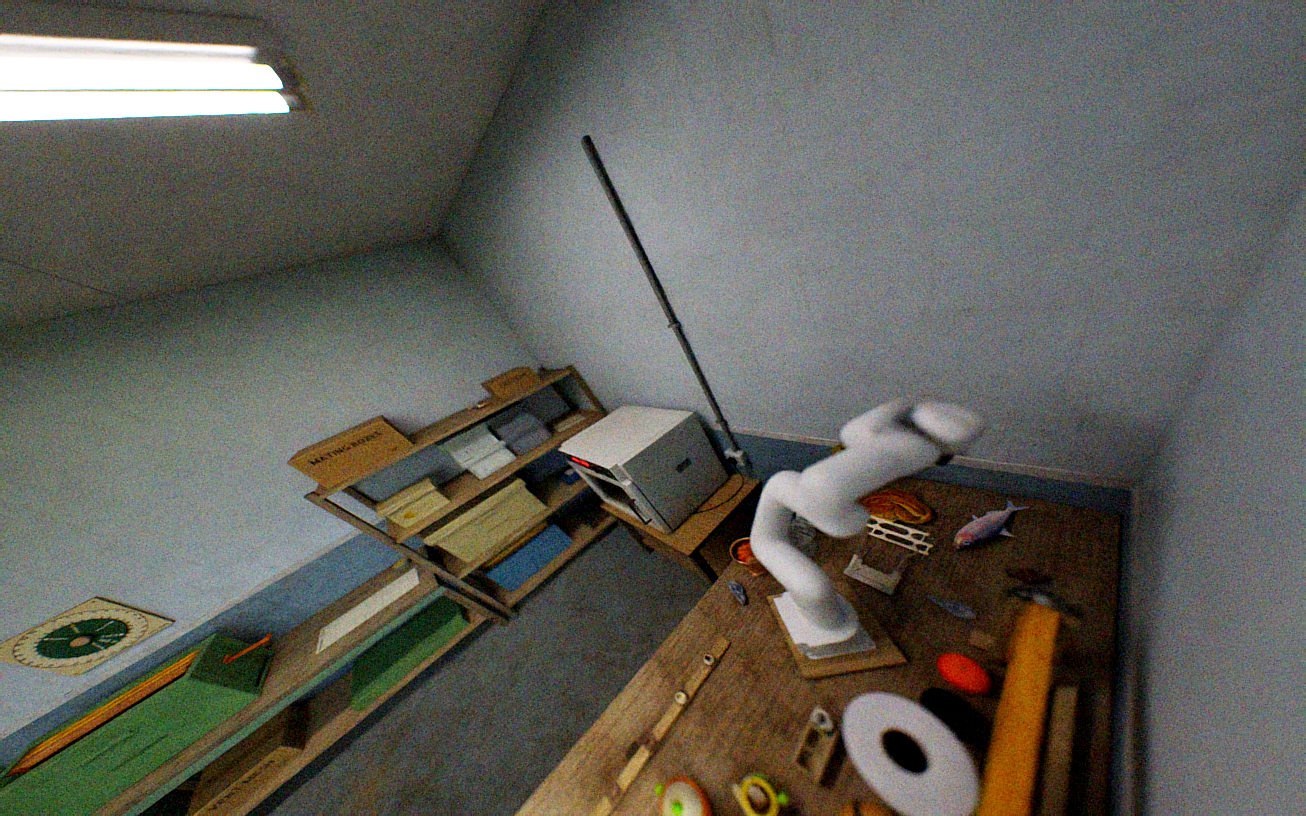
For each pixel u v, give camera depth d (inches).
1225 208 15.70
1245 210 15.44
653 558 79.07
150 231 35.65
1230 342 17.20
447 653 74.90
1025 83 16.53
